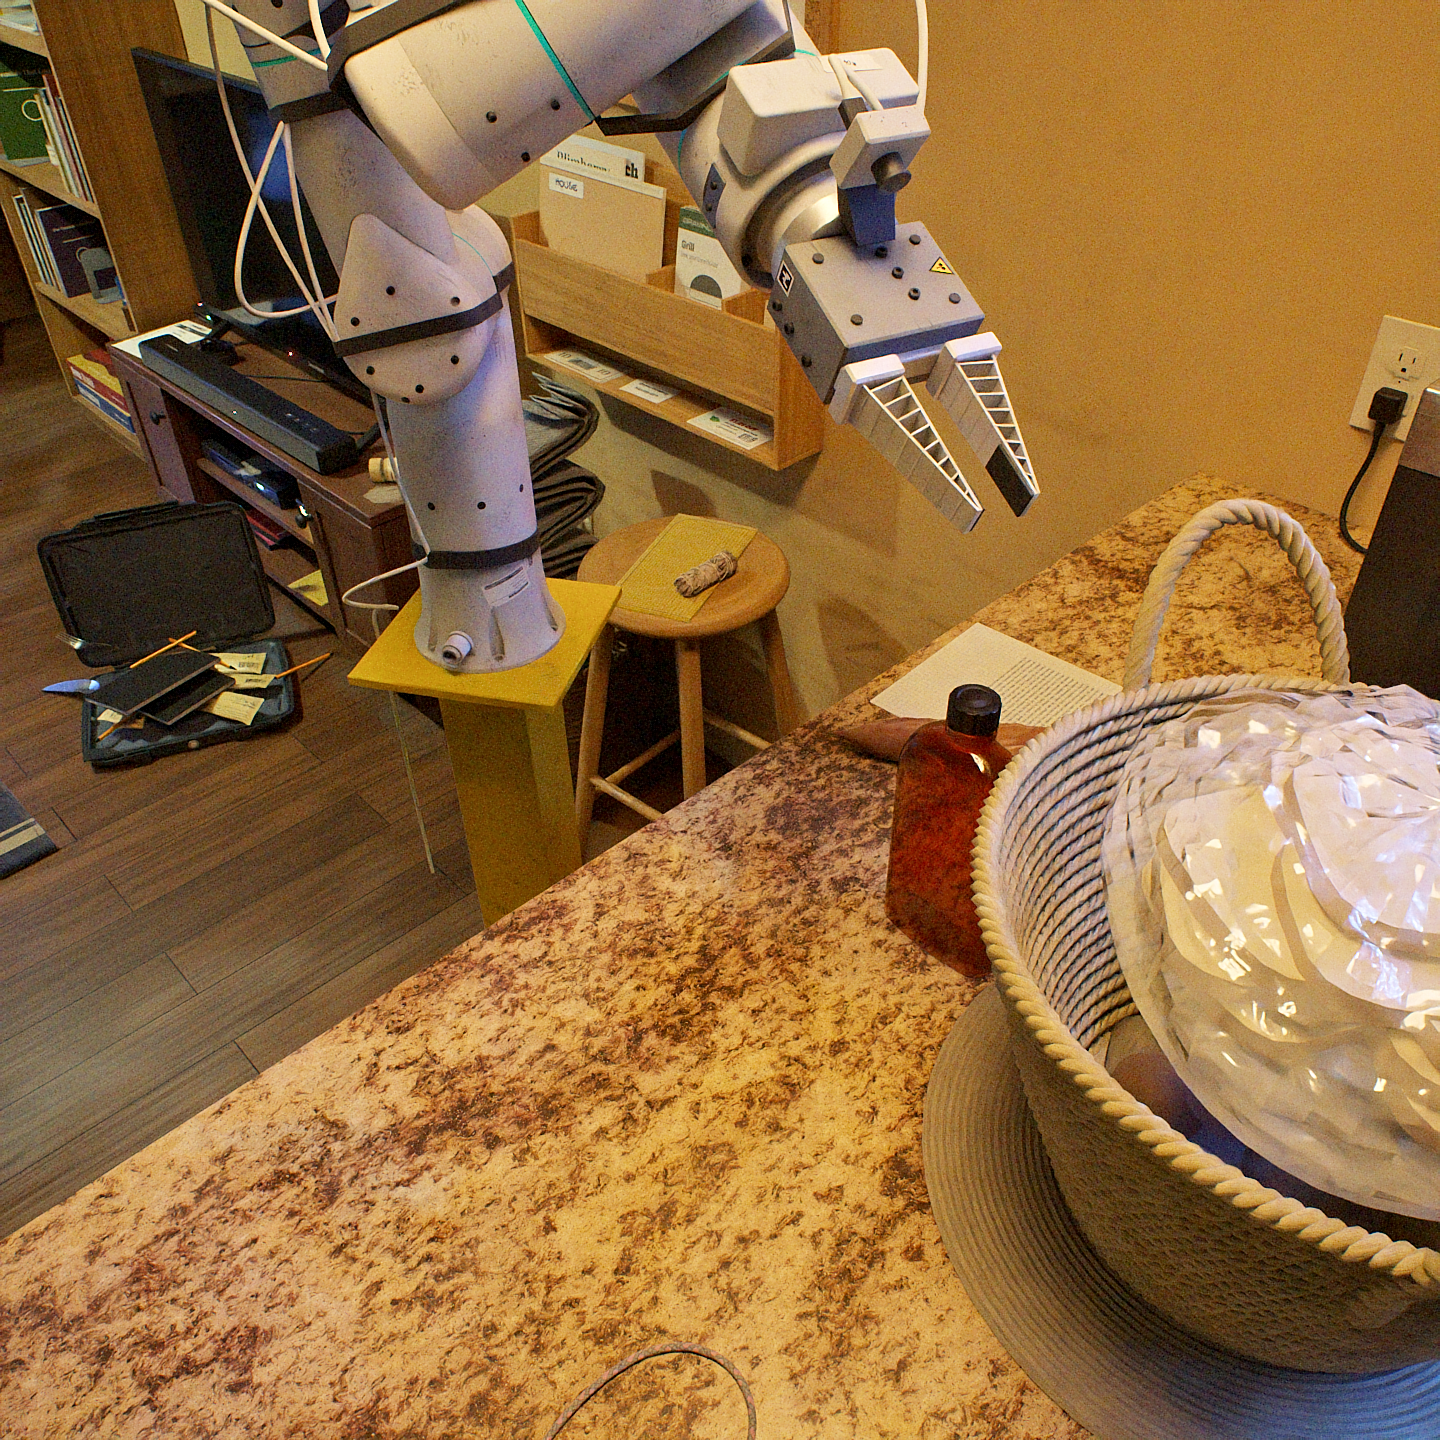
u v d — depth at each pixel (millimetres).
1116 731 711
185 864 2243
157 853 2267
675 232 1872
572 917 891
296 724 2561
